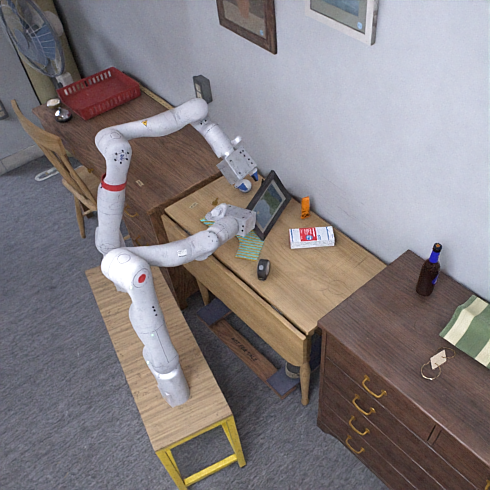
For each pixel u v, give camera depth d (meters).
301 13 1.653
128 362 1.966
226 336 2.562
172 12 2.200
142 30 2.481
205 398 1.875
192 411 1.844
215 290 2.242
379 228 1.994
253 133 2.273
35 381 2.540
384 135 1.690
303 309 1.879
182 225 2.148
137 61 2.709
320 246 2.068
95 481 2.244
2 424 2.404
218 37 2.058
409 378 1.577
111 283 2.201
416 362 1.611
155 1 2.249
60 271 2.972
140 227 2.453
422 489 1.906
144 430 2.386
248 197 2.245
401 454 1.864
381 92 1.594
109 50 2.888
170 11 2.207
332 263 2.014
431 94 1.462
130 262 1.268
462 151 1.496
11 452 2.323
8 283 2.917
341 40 1.594
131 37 2.605
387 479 2.121
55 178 3.470
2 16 2.684
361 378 1.745
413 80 1.480
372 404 1.800
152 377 1.927
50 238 3.131
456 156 1.522
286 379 2.386
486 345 1.600
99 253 3.057
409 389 1.554
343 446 2.340
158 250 1.405
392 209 1.873
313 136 1.970
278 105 2.022
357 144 1.812
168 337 1.550
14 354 2.634
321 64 1.718
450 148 1.521
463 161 1.513
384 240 2.014
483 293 1.771
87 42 3.051
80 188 2.724
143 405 1.858
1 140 3.368
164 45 2.408
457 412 1.509
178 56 2.371
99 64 3.107
